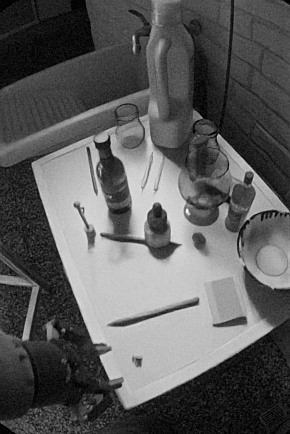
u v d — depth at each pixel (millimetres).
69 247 561
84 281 521
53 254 1535
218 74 770
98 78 1022
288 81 536
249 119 747
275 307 464
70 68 940
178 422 1041
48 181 661
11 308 1378
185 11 731
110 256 545
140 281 513
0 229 1653
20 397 185
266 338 1209
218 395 1093
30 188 1808
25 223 1663
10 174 1901
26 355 217
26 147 705
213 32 677
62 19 3760
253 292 484
